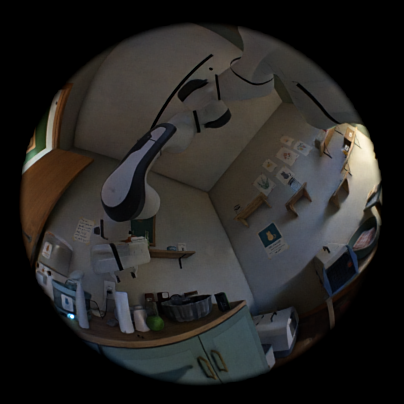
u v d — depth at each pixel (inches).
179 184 66.94
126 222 8.85
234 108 39.31
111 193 4.68
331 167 16.25
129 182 5.31
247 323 8.42
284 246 30.41
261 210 44.09
